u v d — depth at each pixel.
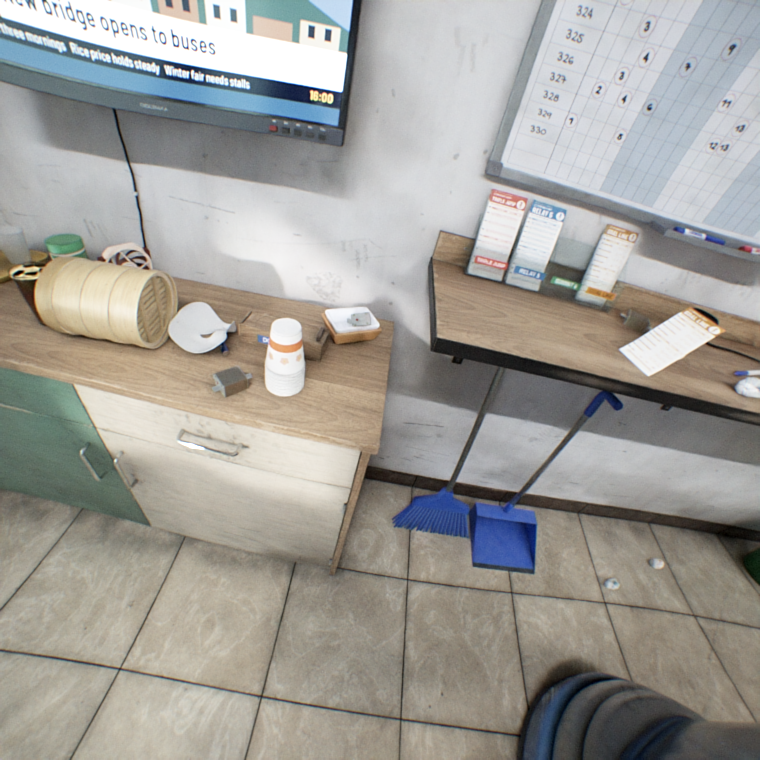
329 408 0.698
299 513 0.882
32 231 0.917
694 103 0.592
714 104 0.590
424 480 1.453
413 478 1.451
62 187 0.829
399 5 0.565
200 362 0.724
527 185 0.735
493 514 1.360
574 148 0.663
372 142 0.717
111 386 0.630
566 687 0.904
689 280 0.817
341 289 0.952
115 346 0.708
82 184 0.820
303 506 0.856
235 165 0.769
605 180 0.692
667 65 0.565
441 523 1.313
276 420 0.650
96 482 0.939
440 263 0.842
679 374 0.673
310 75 0.545
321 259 0.903
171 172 0.788
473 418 1.209
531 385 1.092
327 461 0.721
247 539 1.040
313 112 0.581
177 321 0.763
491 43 0.585
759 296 0.820
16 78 0.581
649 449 1.227
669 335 0.667
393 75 0.633
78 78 0.573
